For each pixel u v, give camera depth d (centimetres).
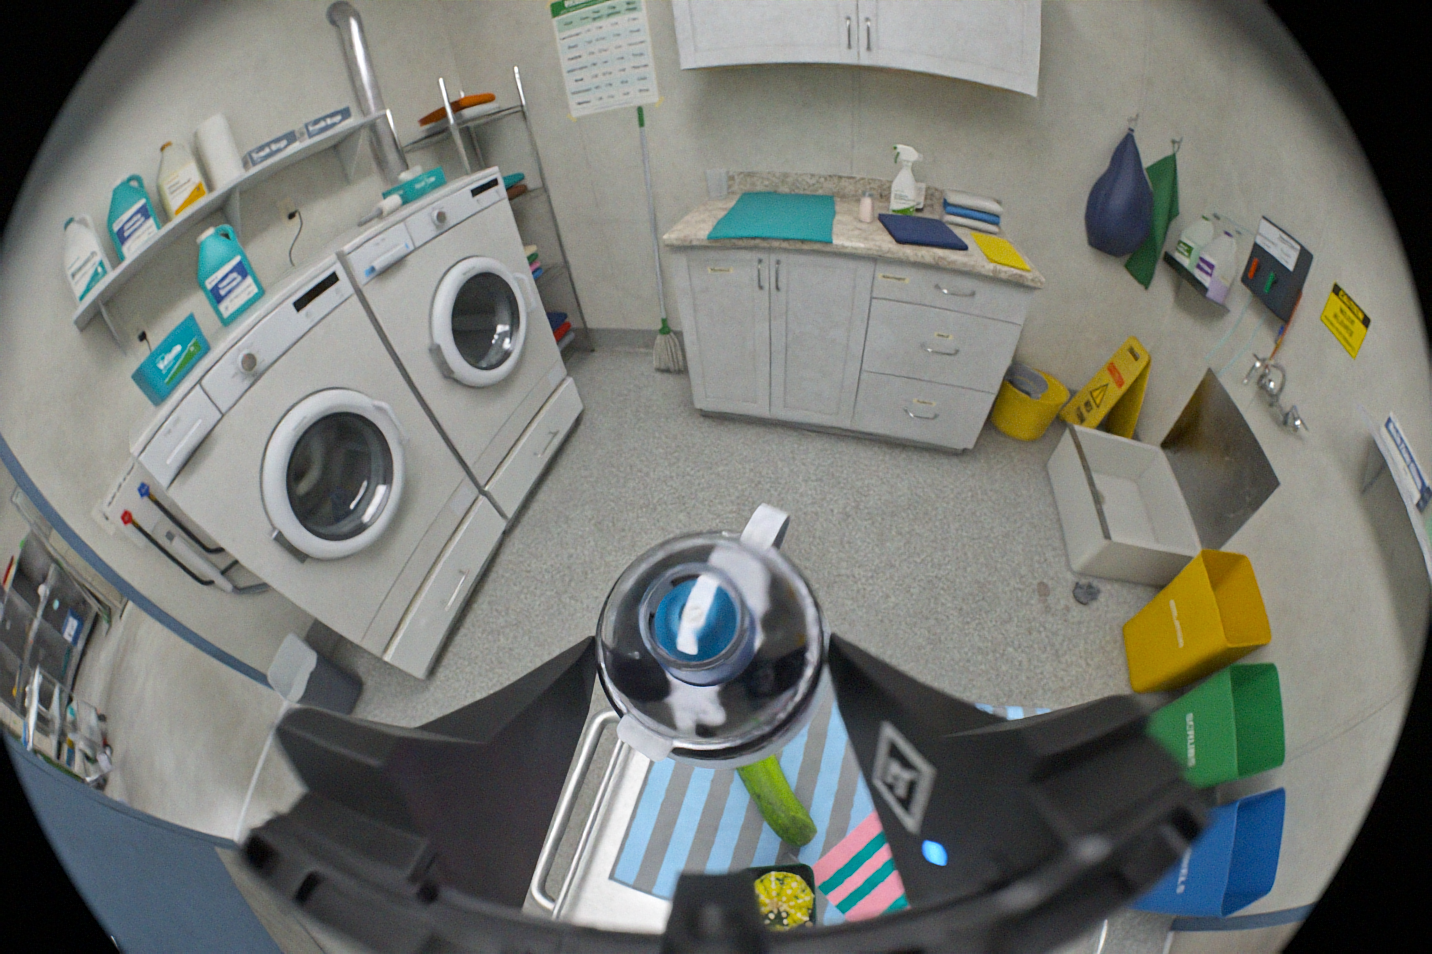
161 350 40.9
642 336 243.1
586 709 10.5
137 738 85.4
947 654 121.5
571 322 249.2
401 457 105.9
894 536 152.7
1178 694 86.5
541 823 7.5
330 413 81.7
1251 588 63.0
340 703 117.3
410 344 105.5
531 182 180.5
